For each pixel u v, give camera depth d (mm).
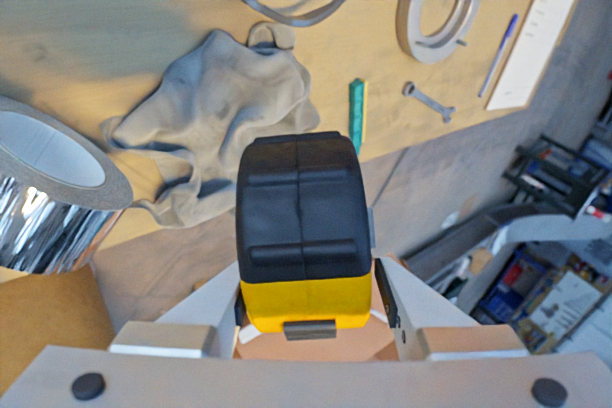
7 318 788
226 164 354
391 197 2472
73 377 62
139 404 57
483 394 58
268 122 337
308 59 375
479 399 57
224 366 66
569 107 4196
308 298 107
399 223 2818
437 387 60
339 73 414
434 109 581
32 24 216
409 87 513
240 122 331
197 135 338
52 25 224
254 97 337
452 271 3130
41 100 246
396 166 2261
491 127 2887
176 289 1655
